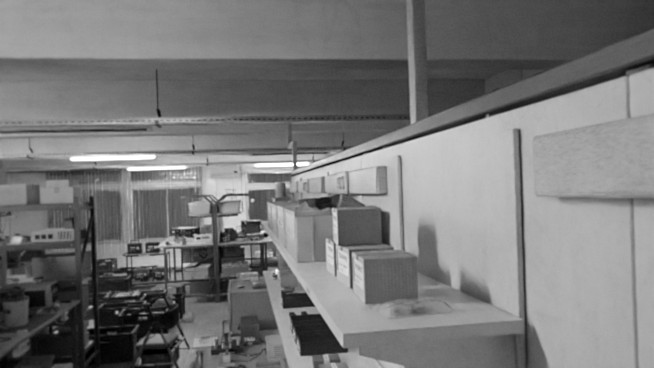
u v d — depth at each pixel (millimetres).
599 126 590
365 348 791
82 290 5420
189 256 9670
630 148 542
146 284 10737
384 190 1560
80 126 4536
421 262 1289
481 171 952
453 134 1070
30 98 5947
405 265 950
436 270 1191
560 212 721
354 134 10099
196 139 9656
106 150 9420
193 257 9721
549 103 737
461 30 3009
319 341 1793
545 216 757
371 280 942
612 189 570
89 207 5819
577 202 683
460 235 1054
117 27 2728
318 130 6440
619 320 614
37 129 4495
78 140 9349
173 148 9594
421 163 1265
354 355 1778
